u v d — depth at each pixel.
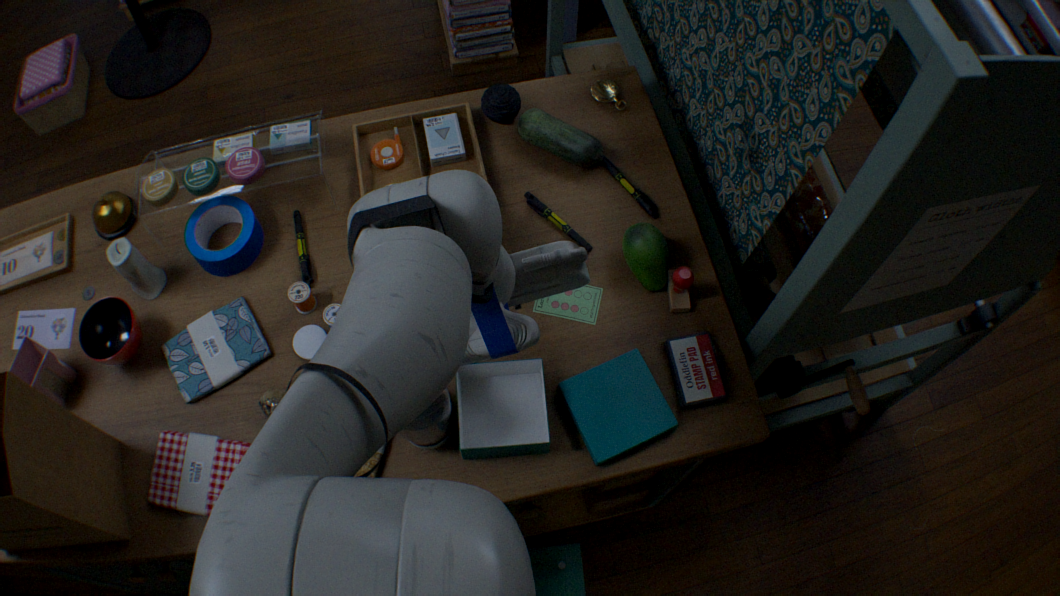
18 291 1.052
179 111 2.336
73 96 2.228
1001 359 1.971
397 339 0.333
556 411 0.988
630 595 1.707
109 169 2.235
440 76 2.388
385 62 2.416
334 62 2.418
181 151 2.262
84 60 2.367
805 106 0.938
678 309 1.038
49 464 0.738
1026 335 2.005
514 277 0.661
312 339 1.021
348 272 1.073
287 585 0.188
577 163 1.134
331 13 2.524
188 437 0.944
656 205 1.128
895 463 1.842
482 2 2.118
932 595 1.671
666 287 1.068
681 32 1.277
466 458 0.954
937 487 1.807
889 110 1.495
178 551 0.889
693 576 1.726
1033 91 0.547
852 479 1.826
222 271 1.053
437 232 0.426
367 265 0.389
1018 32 2.268
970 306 2.048
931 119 0.534
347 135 1.180
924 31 0.515
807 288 0.835
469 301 0.406
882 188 0.634
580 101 1.213
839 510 1.791
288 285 1.063
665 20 1.334
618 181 1.141
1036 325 2.020
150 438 0.957
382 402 0.317
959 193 0.717
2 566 1.318
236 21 2.520
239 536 0.197
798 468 1.843
